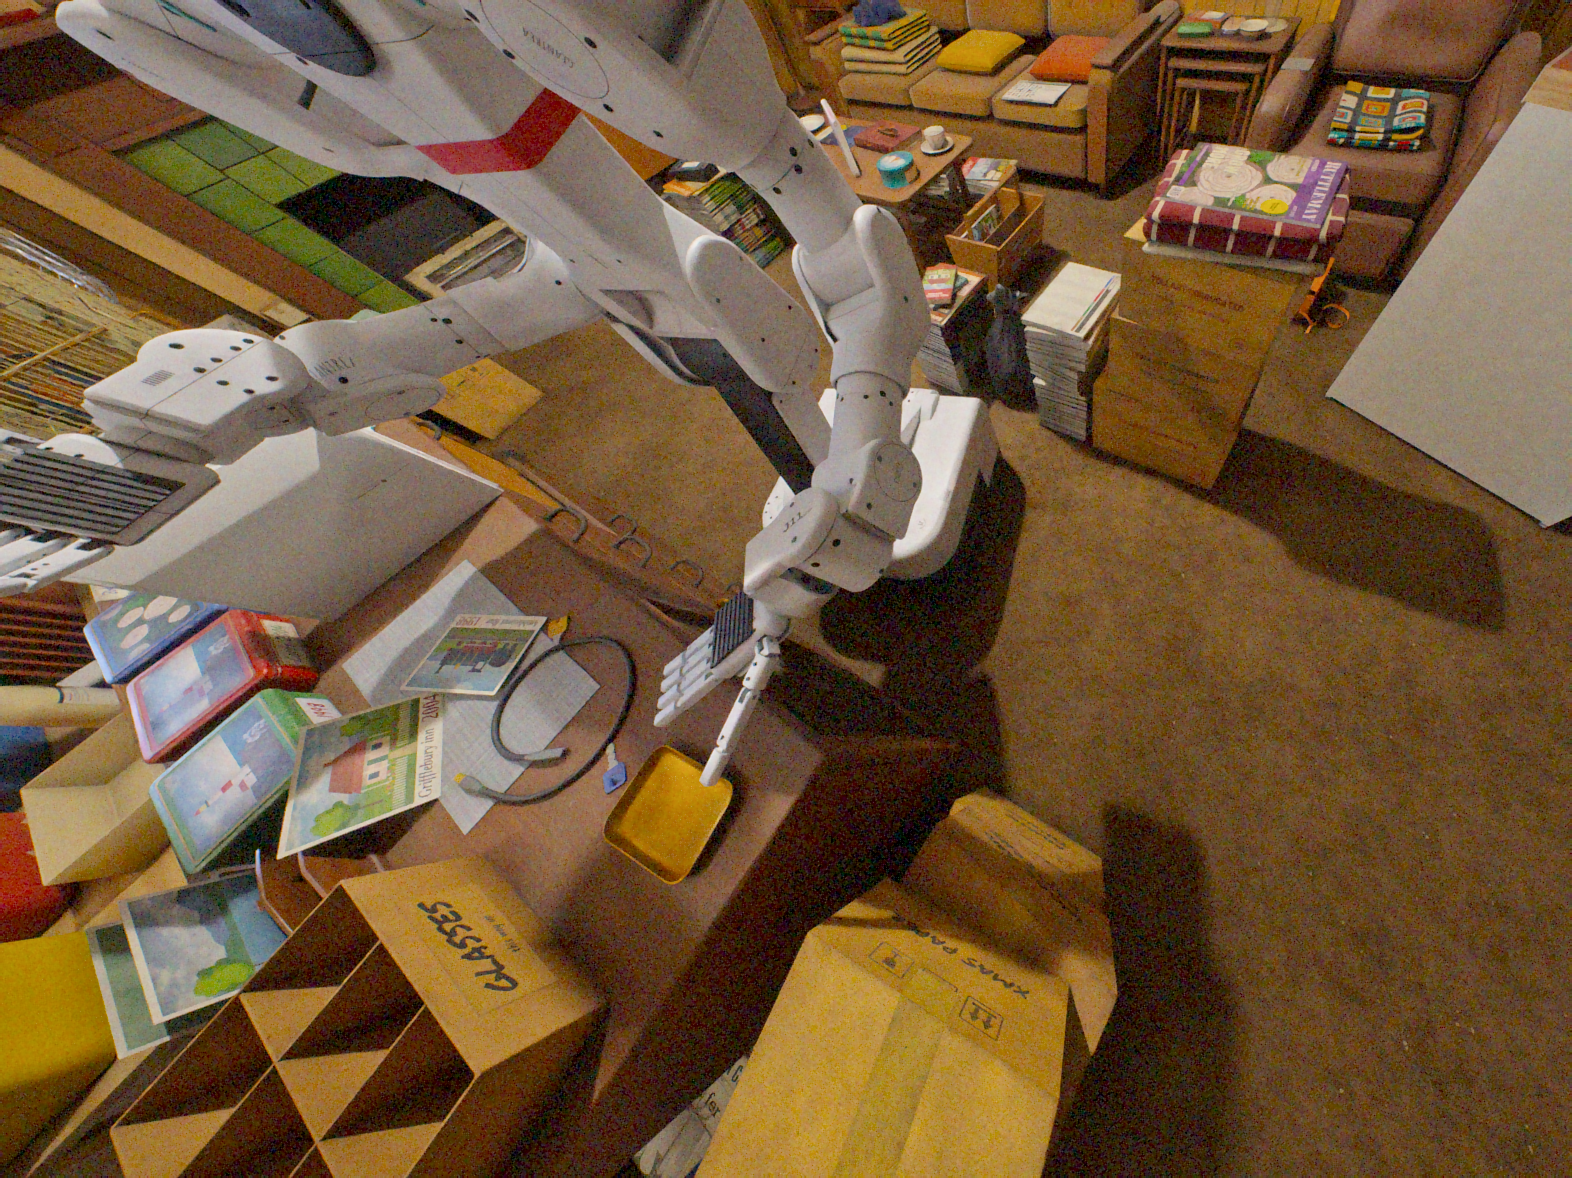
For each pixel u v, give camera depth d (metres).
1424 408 1.360
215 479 0.443
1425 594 1.246
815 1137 0.373
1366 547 1.328
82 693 0.814
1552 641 1.158
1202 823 1.047
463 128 0.410
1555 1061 0.823
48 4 1.370
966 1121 0.369
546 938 0.434
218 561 0.551
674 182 2.069
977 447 1.296
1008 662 1.270
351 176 2.124
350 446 0.595
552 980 0.402
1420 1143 0.794
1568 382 1.064
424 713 0.556
